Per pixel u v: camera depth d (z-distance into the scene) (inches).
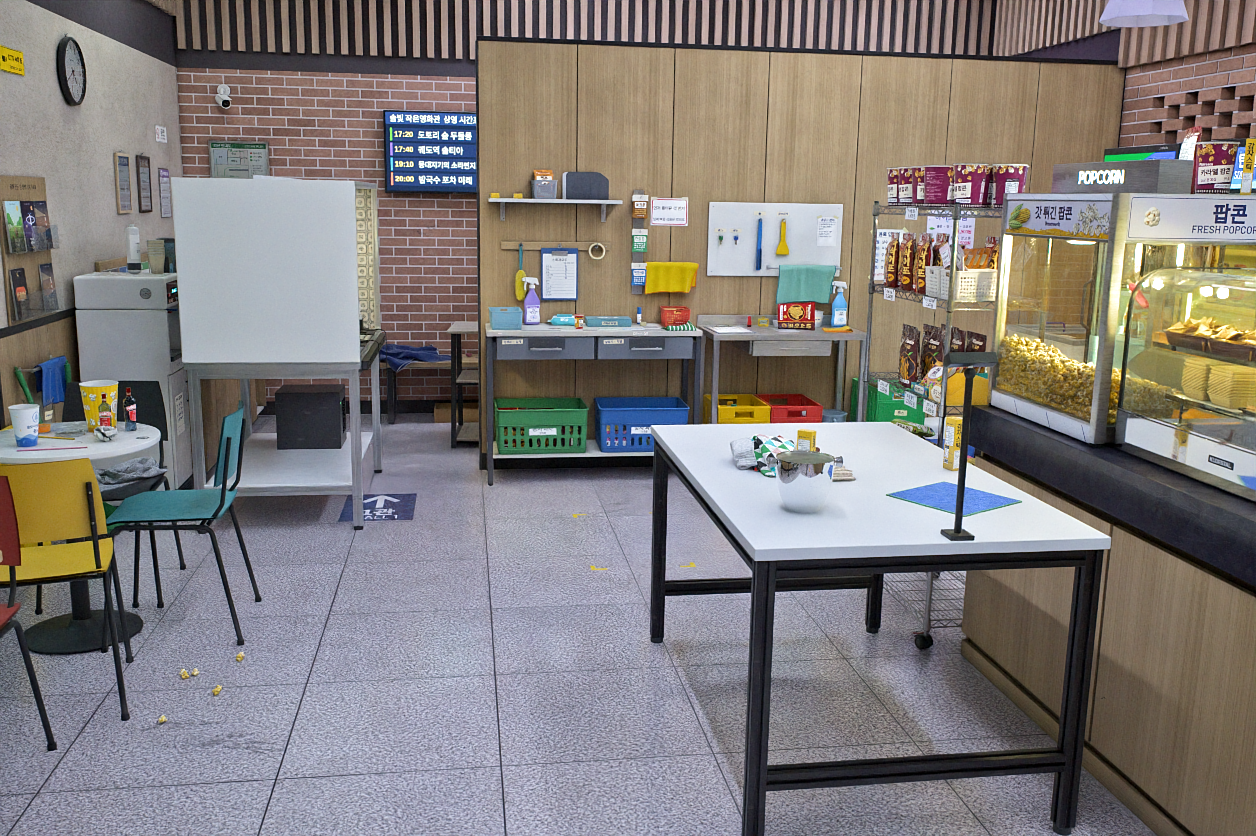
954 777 107.46
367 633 158.55
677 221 250.07
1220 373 114.41
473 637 157.79
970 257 153.49
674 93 244.64
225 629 159.08
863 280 259.29
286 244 194.74
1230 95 227.01
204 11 290.10
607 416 241.88
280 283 195.87
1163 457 114.06
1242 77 220.30
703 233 251.54
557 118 241.88
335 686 141.33
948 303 146.52
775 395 259.96
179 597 171.27
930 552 101.98
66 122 210.48
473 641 156.37
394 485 239.39
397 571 184.84
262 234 193.85
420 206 307.75
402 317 312.86
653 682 144.14
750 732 103.20
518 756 124.48
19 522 123.90
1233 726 99.47
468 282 313.71
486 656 151.36
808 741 129.12
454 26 299.99
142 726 129.89
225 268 194.08
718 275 253.43
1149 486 110.01
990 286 147.92
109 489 165.49
